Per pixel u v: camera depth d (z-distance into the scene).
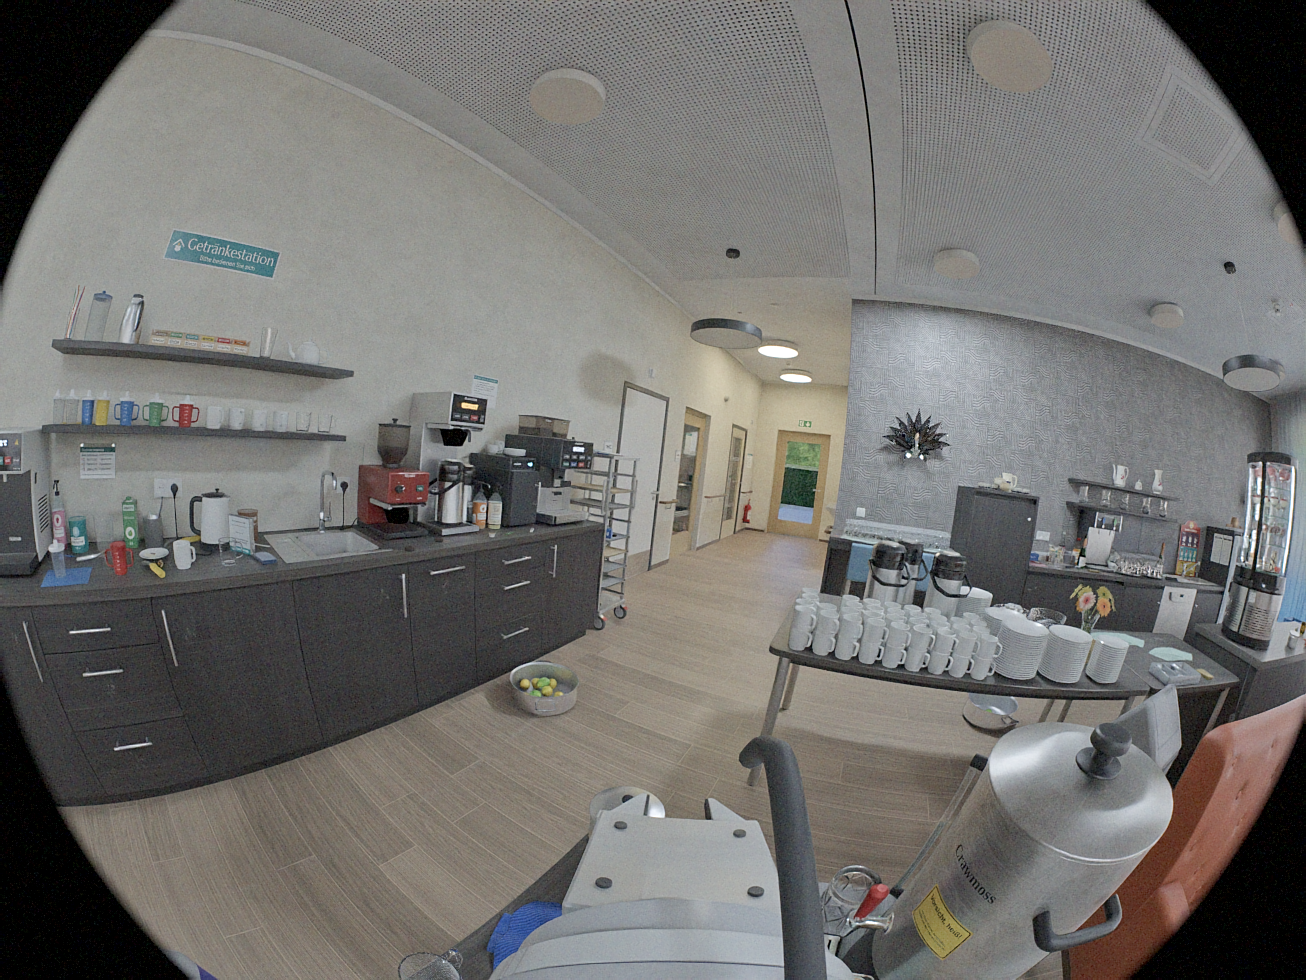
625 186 2.503
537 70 1.348
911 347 3.554
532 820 1.237
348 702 1.328
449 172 1.937
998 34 0.520
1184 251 0.855
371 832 0.915
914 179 1.814
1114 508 2.432
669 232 3.154
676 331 5.003
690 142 1.955
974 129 1.200
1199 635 0.840
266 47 0.513
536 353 2.995
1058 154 1.020
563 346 3.251
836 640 1.513
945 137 1.358
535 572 2.421
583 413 3.621
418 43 0.982
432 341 2.184
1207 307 1.043
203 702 0.723
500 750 1.629
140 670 0.502
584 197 2.669
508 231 2.495
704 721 2.109
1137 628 1.967
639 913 0.065
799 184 2.209
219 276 0.983
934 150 1.495
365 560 1.418
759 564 6.041
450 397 1.933
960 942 0.140
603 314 3.653
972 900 0.163
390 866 0.801
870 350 3.740
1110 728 0.181
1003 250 2.155
